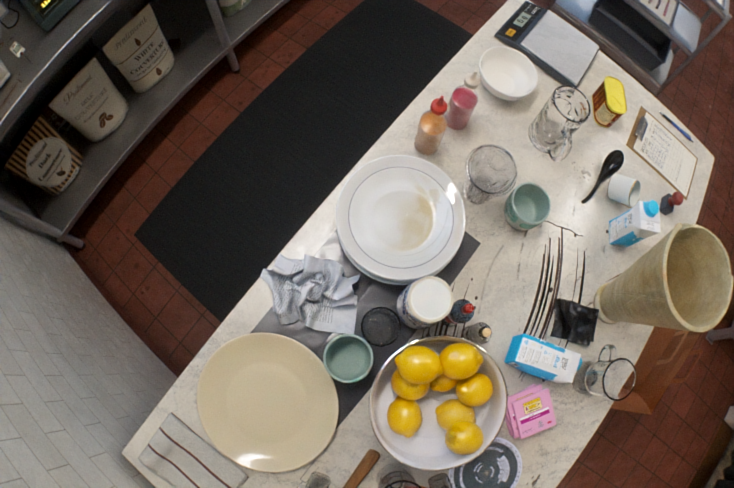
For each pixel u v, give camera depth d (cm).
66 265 148.3
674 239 61.8
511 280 85.2
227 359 78.5
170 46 175.0
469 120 94.0
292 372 78.9
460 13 211.8
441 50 203.9
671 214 90.0
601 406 78.5
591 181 91.3
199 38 178.7
